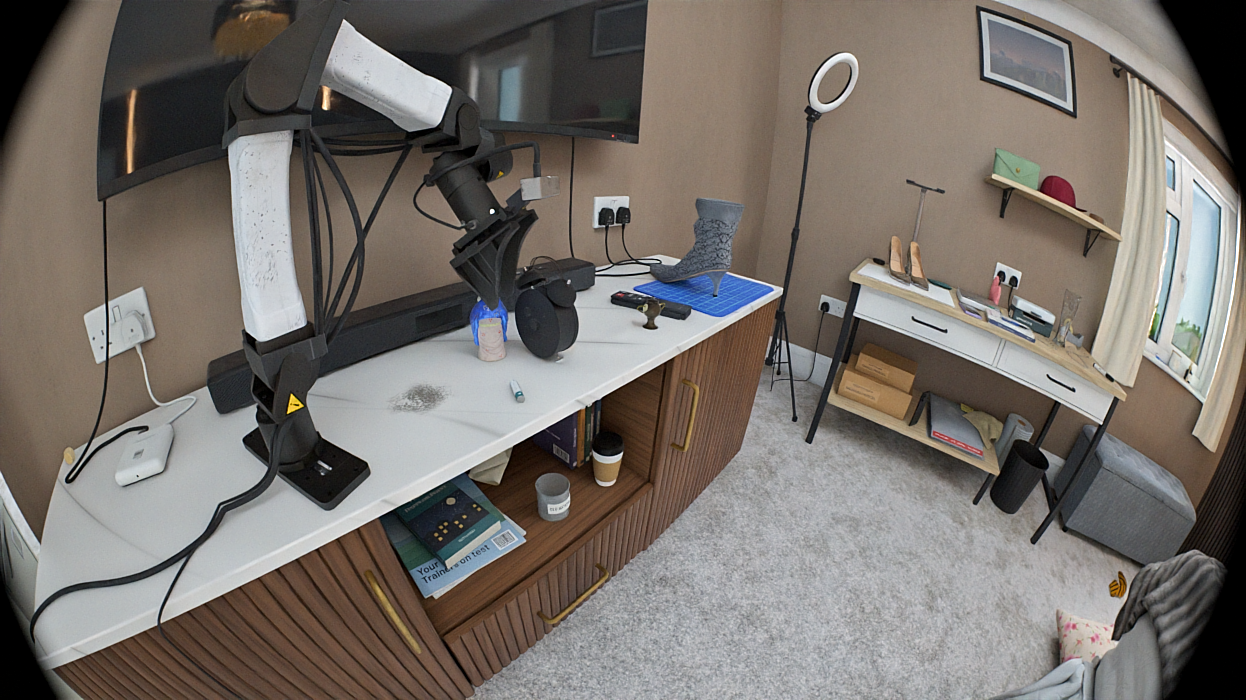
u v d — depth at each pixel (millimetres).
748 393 1158
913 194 1468
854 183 1652
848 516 1230
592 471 861
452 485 734
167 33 143
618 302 834
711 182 1492
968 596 828
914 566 992
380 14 388
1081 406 744
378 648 369
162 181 291
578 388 538
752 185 1798
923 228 1488
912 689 615
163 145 226
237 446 344
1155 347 648
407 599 391
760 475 1438
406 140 419
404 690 425
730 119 1450
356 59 268
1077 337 975
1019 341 897
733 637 858
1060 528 940
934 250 1482
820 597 946
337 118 423
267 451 337
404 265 715
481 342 578
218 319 449
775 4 1432
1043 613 636
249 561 225
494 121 628
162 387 376
